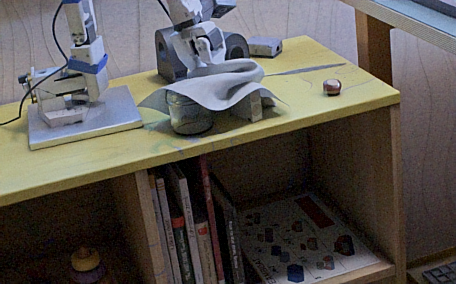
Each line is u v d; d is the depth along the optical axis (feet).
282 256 4.469
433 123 5.458
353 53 5.069
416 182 5.593
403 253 4.224
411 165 5.527
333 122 4.616
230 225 3.991
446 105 5.439
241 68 3.742
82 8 3.759
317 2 4.865
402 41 5.150
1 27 4.332
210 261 4.033
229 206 3.990
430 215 5.741
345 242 4.512
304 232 4.669
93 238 4.885
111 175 3.531
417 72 5.270
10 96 4.484
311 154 5.106
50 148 3.784
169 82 4.383
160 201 3.822
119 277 4.496
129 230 4.418
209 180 4.273
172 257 3.953
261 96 4.030
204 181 3.856
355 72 4.163
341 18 4.954
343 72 4.186
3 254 4.737
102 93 4.260
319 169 5.030
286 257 4.455
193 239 3.953
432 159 5.566
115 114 3.957
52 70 3.941
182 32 3.738
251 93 3.684
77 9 3.725
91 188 4.763
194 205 4.114
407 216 5.677
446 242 5.883
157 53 4.452
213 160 4.951
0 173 3.599
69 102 4.001
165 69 4.387
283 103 3.908
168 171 4.029
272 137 5.023
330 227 4.680
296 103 3.886
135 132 3.823
